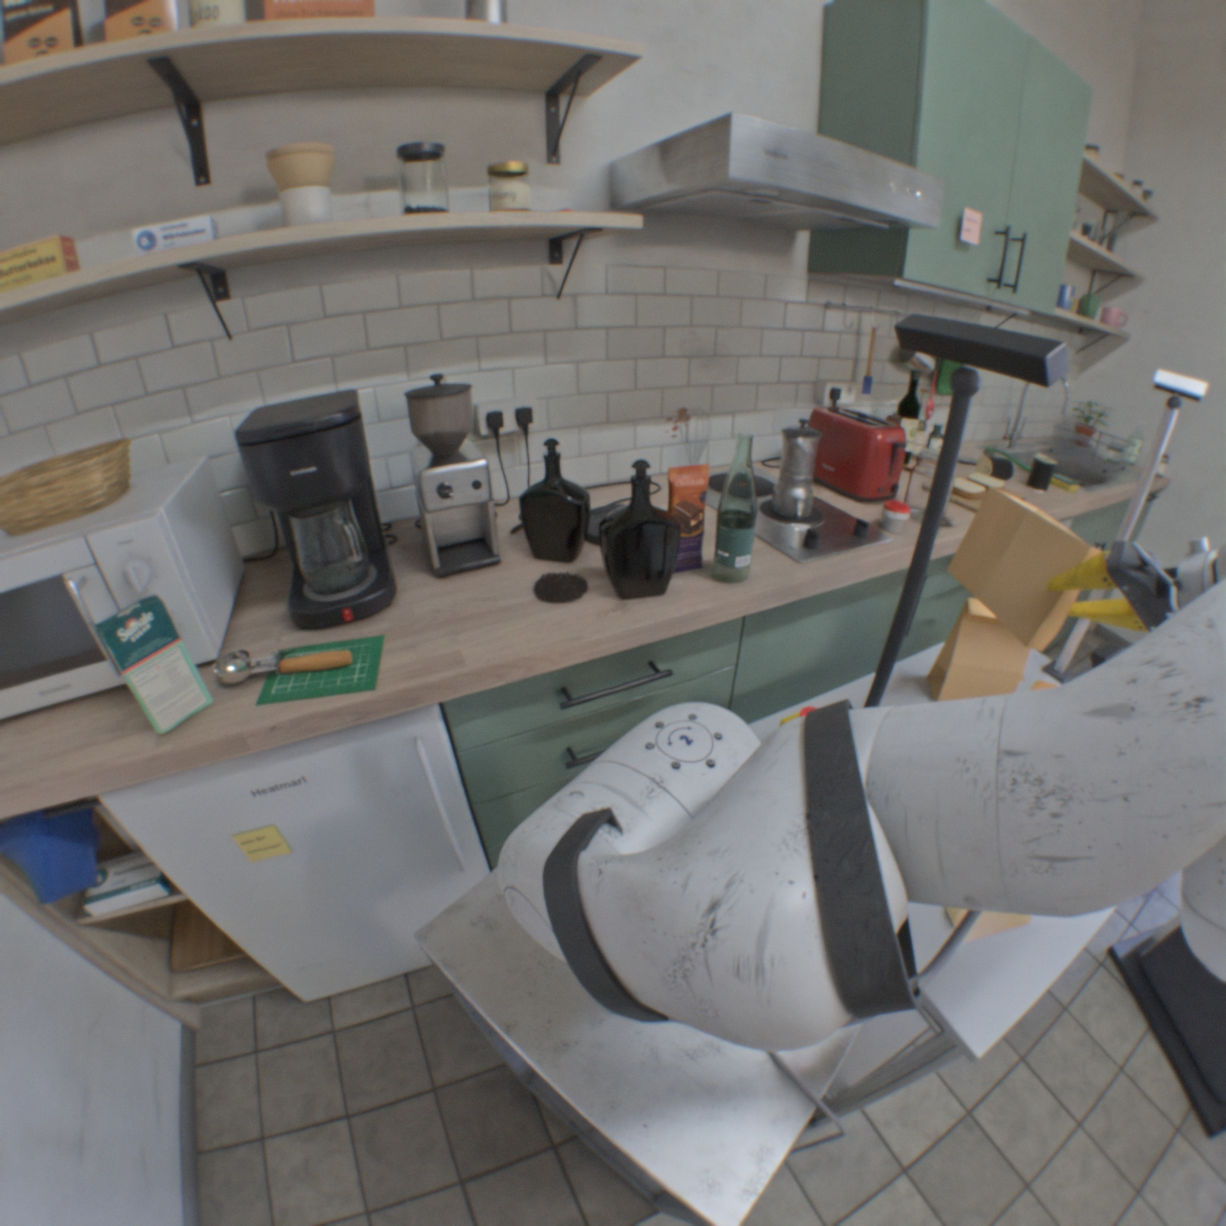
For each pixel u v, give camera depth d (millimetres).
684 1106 355
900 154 906
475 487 893
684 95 920
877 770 187
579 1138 870
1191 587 389
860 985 136
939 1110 854
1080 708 141
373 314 933
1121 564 447
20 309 527
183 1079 819
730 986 147
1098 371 2015
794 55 935
